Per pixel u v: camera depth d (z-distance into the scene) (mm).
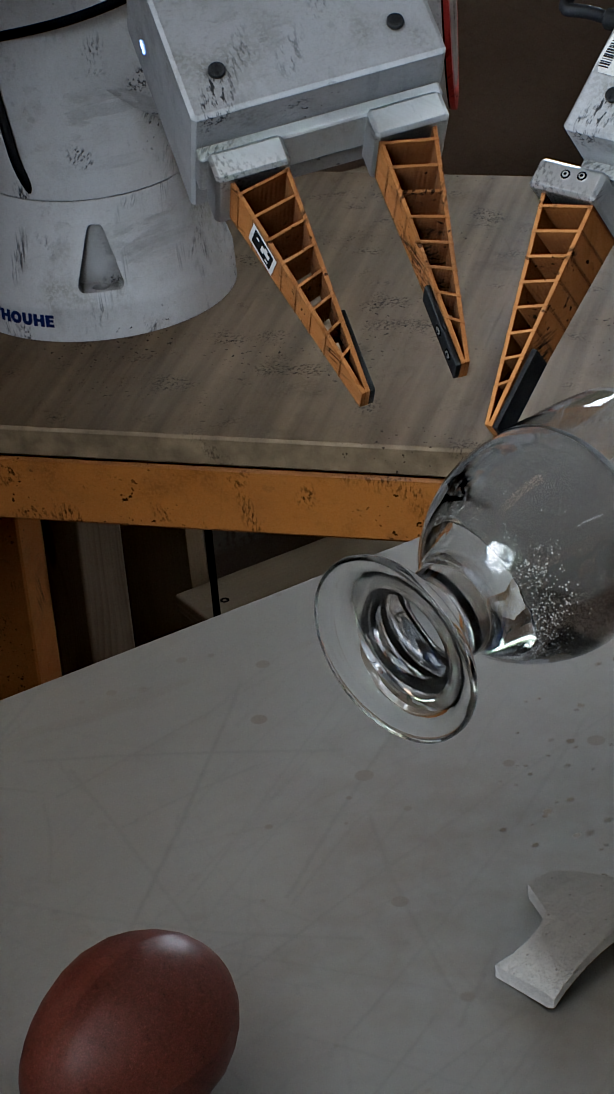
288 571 2349
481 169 2626
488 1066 846
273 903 930
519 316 927
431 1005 875
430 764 998
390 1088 840
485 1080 840
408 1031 864
